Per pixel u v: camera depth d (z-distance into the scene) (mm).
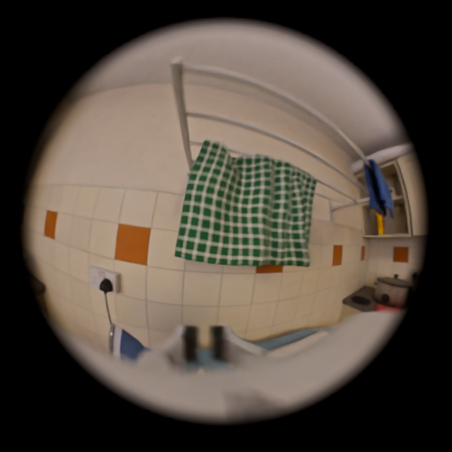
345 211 627
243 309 405
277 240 258
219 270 405
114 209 346
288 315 443
